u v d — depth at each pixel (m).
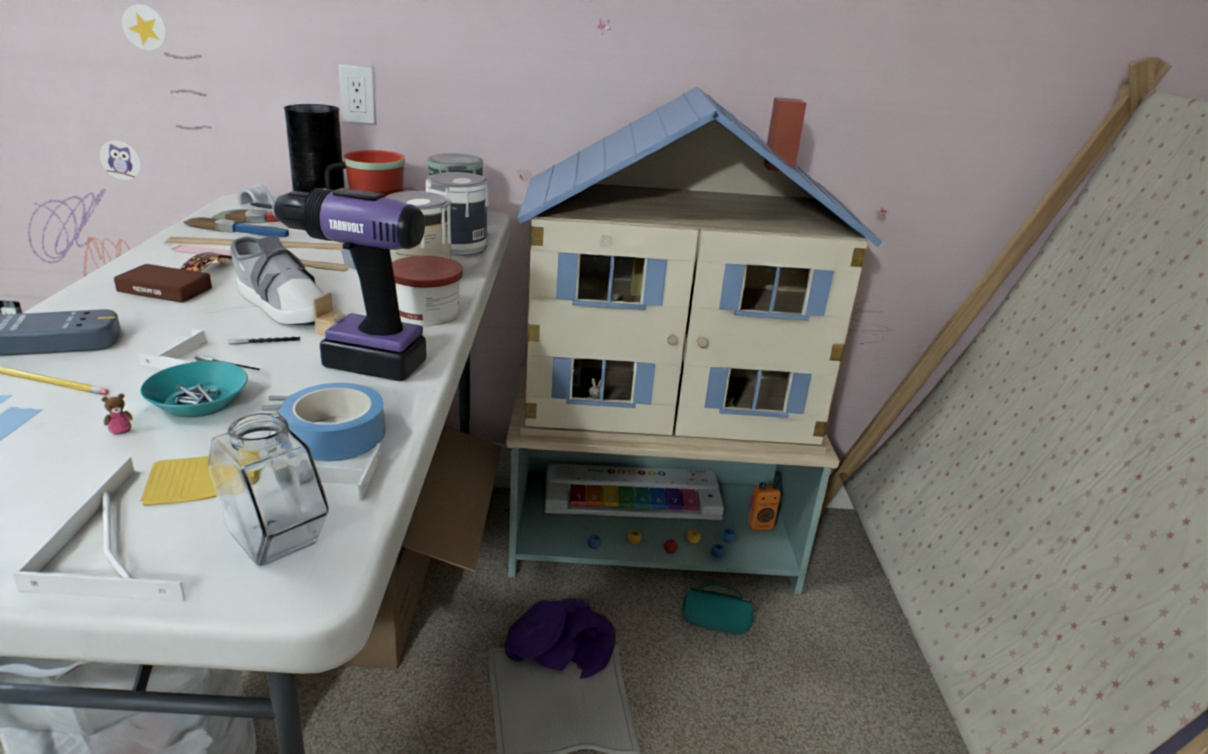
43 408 0.878
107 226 1.784
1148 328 1.303
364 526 0.732
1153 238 1.363
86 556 0.673
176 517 0.726
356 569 0.680
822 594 1.777
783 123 1.458
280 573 0.670
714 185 1.671
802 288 1.770
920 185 1.713
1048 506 1.343
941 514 1.565
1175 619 1.067
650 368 1.541
